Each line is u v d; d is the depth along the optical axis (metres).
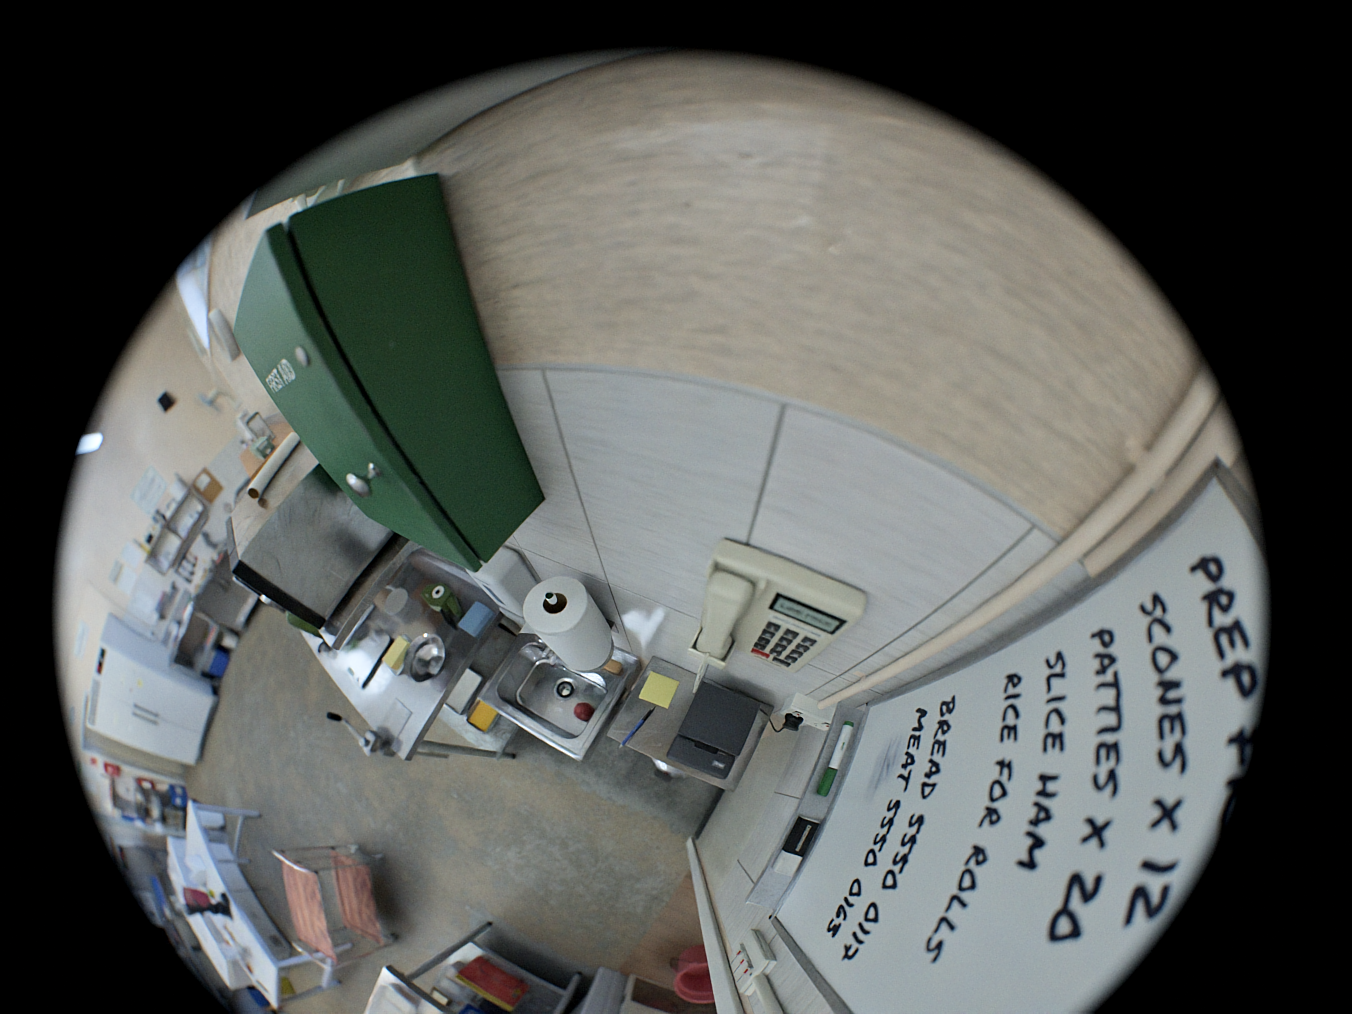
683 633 0.660
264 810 1.236
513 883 1.311
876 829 0.293
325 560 0.492
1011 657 0.213
